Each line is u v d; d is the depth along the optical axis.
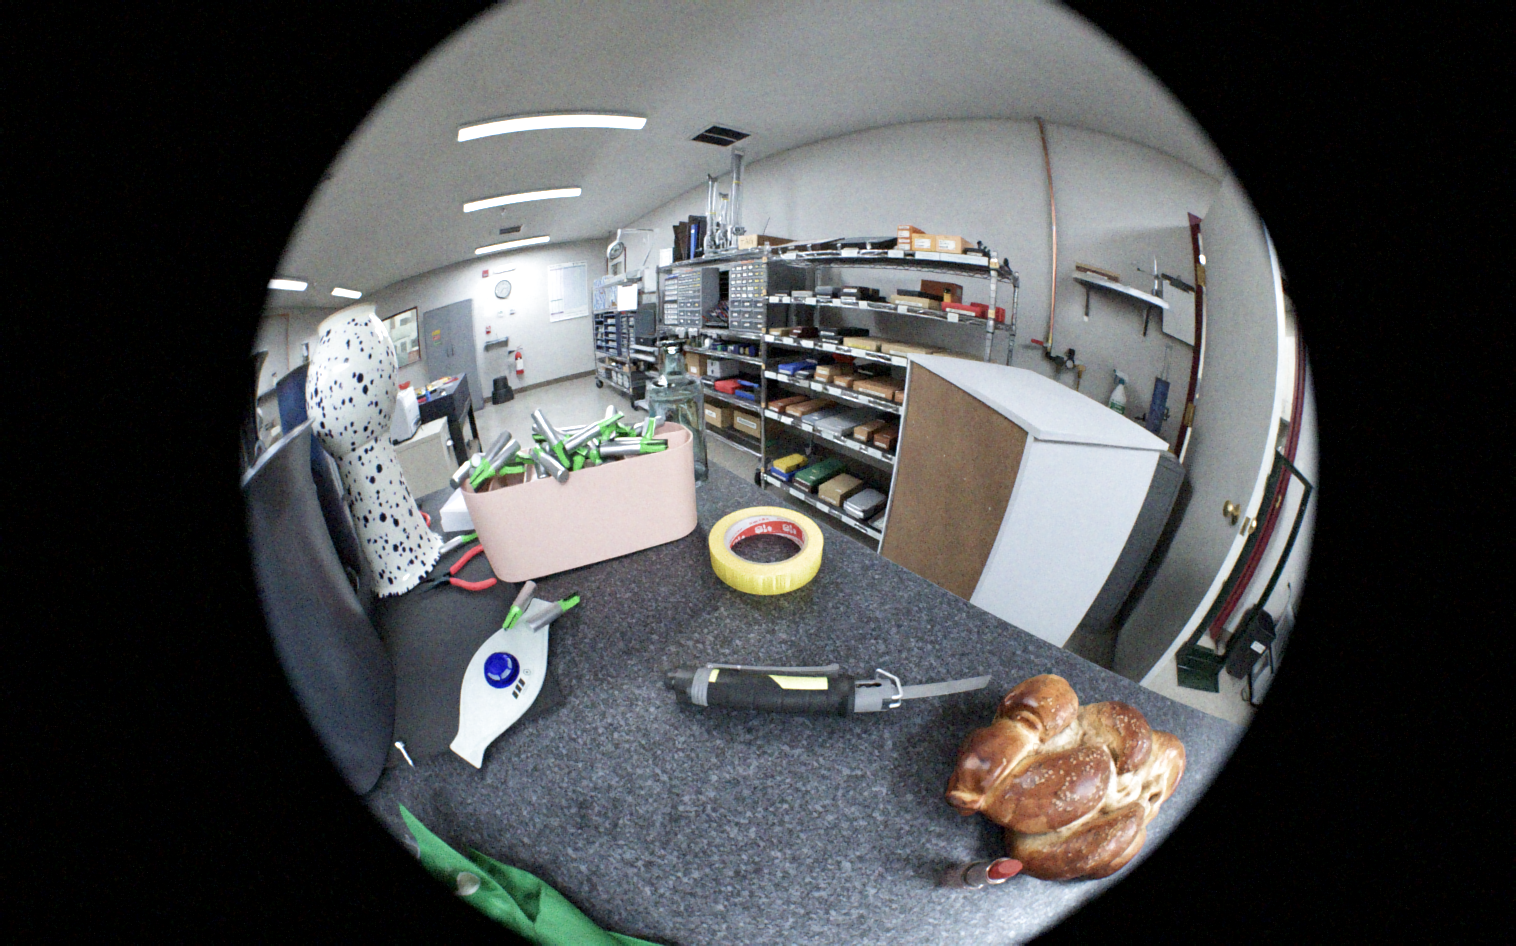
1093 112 0.478
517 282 4.348
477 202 1.689
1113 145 0.588
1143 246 0.789
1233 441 0.402
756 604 0.307
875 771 0.163
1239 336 0.305
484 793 0.092
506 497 0.260
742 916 0.064
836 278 2.301
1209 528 0.497
